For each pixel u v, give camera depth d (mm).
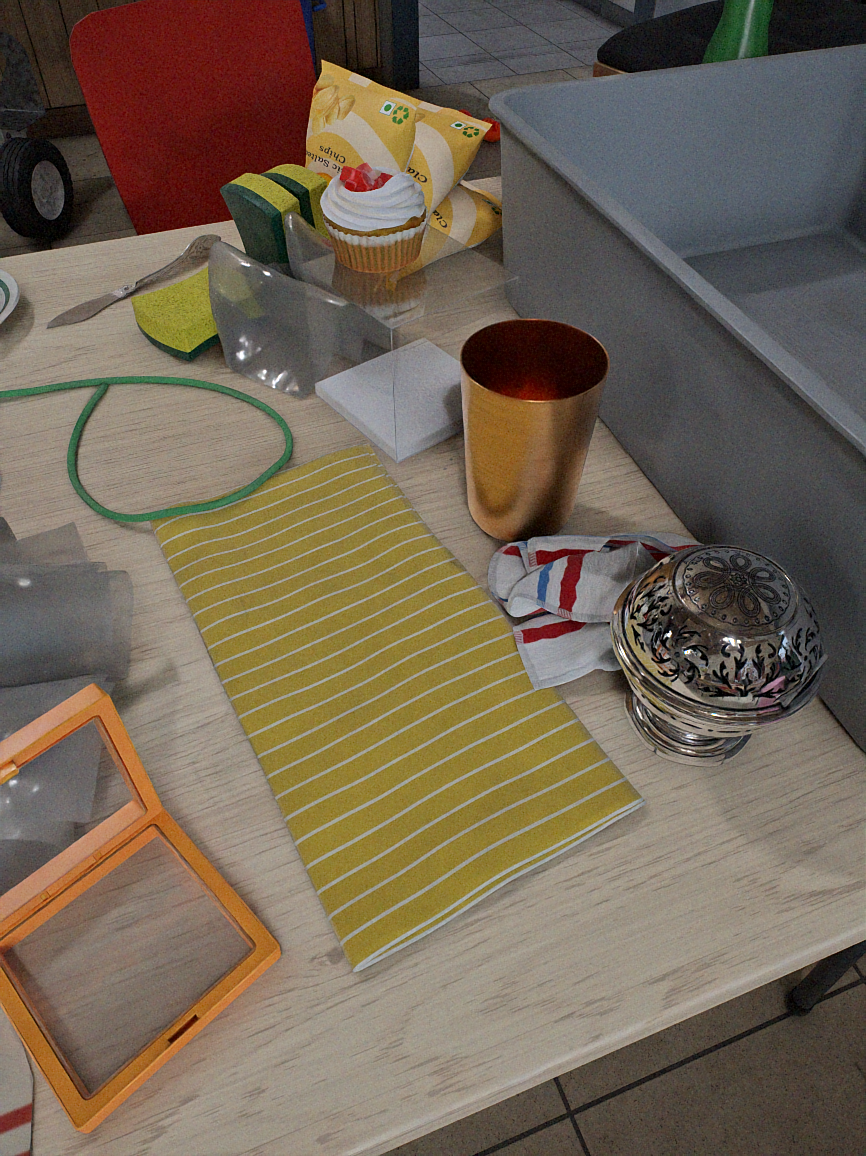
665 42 1121
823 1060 981
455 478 555
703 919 360
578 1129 938
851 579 382
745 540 457
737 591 354
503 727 420
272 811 395
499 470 460
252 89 1269
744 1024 1008
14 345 668
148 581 495
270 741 417
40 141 2259
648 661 366
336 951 352
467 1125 940
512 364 488
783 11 1232
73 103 2865
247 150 1298
